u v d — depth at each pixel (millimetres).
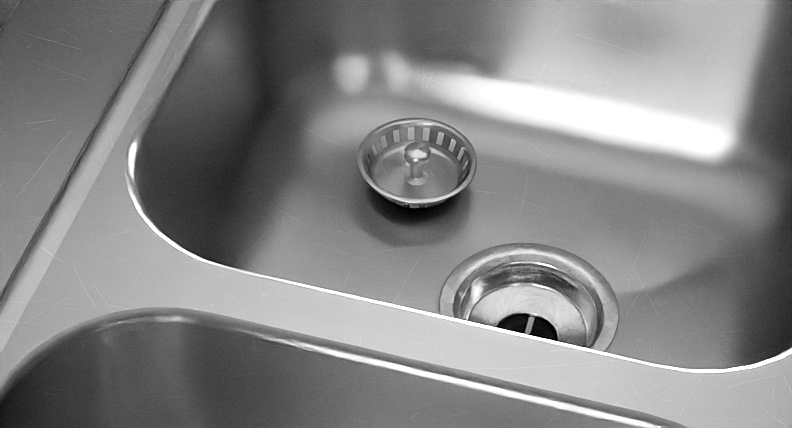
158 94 1178
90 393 1082
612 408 1026
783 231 1357
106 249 1090
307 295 1071
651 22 1352
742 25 1333
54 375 1055
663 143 1405
